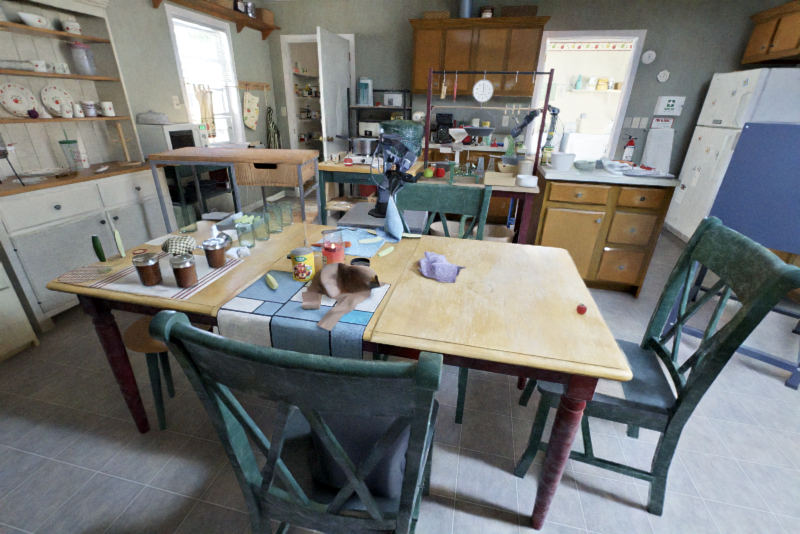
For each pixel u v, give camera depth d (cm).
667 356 131.0
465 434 160.2
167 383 170.8
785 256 280.0
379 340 98.0
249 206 472.5
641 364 135.0
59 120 230.4
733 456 153.1
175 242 128.3
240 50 423.8
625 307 266.6
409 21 399.2
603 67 682.7
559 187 258.4
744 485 141.3
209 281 123.8
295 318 104.0
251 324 105.6
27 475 138.3
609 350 93.8
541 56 412.4
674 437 115.1
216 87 405.5
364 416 81.2
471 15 397.8
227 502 130.7
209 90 373.0
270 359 54.2
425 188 174.7
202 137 324.7
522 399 174.4
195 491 134.1
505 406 175.7
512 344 95.2
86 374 189.2
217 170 373.8
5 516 124.6
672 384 192.6
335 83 428.6
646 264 268.1
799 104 306.8
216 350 56.8
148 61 312.7
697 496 136.8
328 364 52.9
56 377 186.7
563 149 702.4
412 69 421.4
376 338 98.3
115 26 282.4
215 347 56.7
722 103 349.1
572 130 713.3
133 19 295.7
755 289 94.7
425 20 395.5
